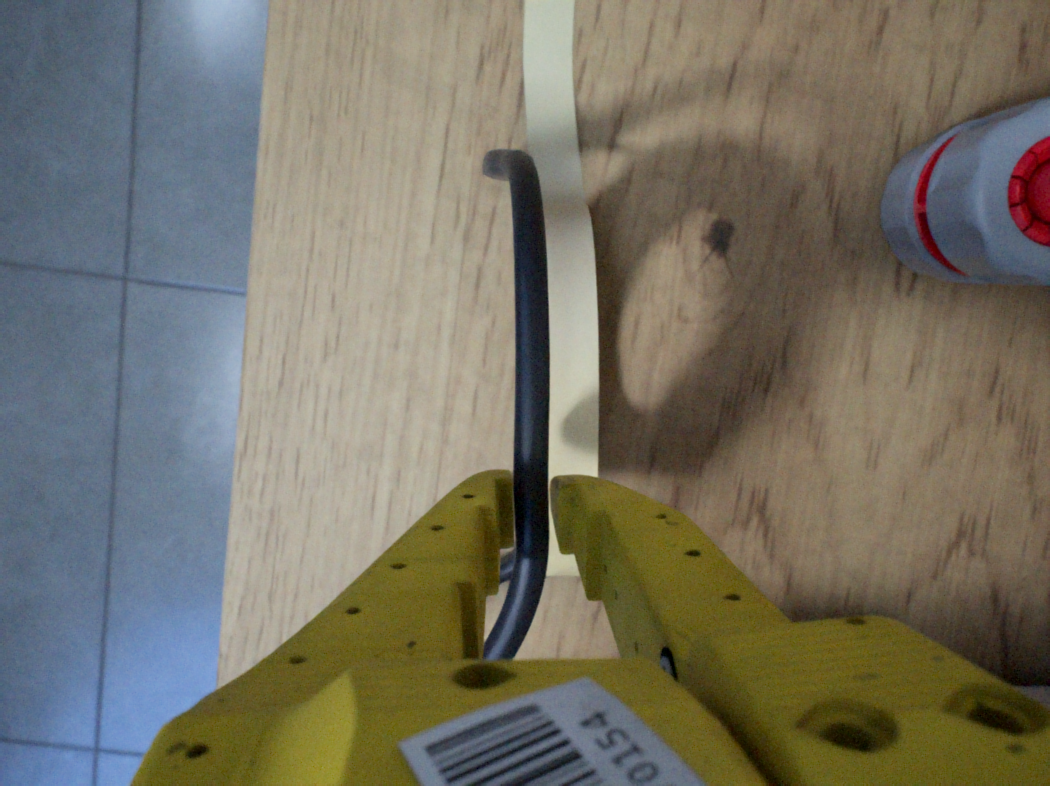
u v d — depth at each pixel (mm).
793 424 230
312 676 78
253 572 237
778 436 230
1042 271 177
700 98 218
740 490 232
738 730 61
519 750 52
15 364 1037
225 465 1053
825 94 218
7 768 1109
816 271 224
